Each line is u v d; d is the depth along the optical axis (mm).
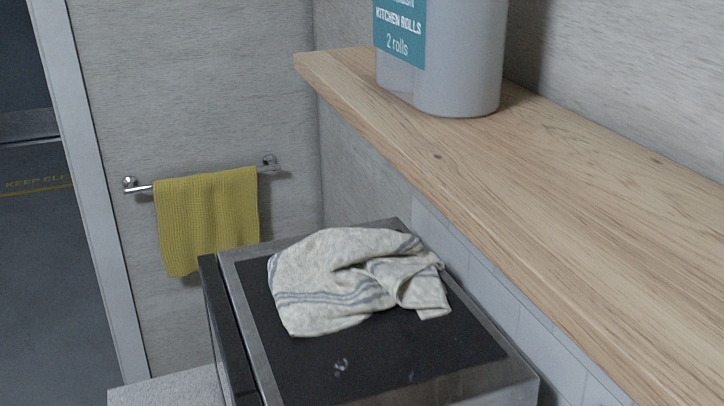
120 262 1780
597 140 652
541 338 871
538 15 764
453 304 928
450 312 911
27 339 2715
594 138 656
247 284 981
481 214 515
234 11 1606
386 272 930
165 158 1708
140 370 1959
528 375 797
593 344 392
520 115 721
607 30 659
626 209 519
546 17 750
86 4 1482
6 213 3739
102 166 1649
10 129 4679
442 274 1000
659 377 347
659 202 529
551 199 536
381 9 765
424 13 675
